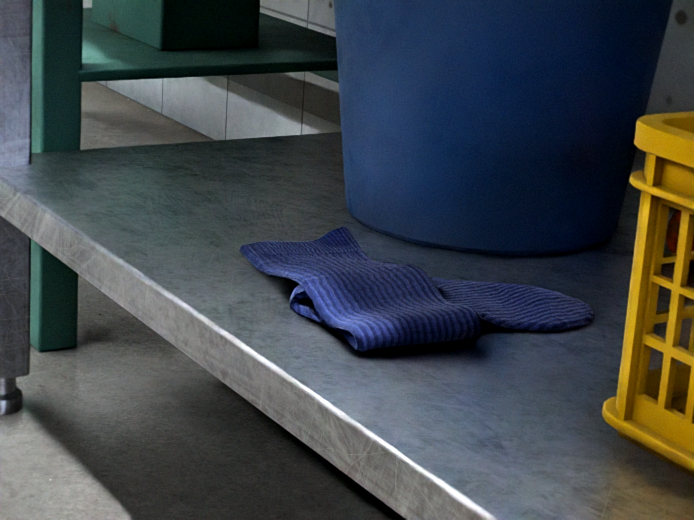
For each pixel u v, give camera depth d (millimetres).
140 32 1488
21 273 1240
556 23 1005
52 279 1389
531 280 1018
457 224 1060
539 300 956
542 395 831
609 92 1043
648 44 1056
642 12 1035
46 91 1337
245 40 1497
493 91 1021
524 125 1030
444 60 1021
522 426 789
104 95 2457
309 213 1136
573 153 1048
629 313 762
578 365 876
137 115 2337
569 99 1029
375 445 765
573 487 725
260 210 1136
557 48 1012
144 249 1030
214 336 901
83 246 1053
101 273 1031
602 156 1064
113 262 1013
